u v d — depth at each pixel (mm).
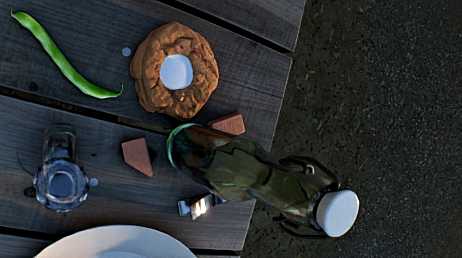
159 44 330
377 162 1754
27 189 299
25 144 295
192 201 390
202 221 402
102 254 339
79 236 311
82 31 310
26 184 298
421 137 1982
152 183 365
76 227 327
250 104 417
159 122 362
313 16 1407
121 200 349
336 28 1486
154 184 367
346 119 1577
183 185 384
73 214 324
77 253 320
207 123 389
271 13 418
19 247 298
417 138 1956
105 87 329
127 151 337
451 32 2093
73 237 307
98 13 316
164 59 338
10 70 280
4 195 288
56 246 299
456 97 2217
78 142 321
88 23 312
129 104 343
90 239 321
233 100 405
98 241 328
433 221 2248
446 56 2070
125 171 349
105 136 334
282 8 426
